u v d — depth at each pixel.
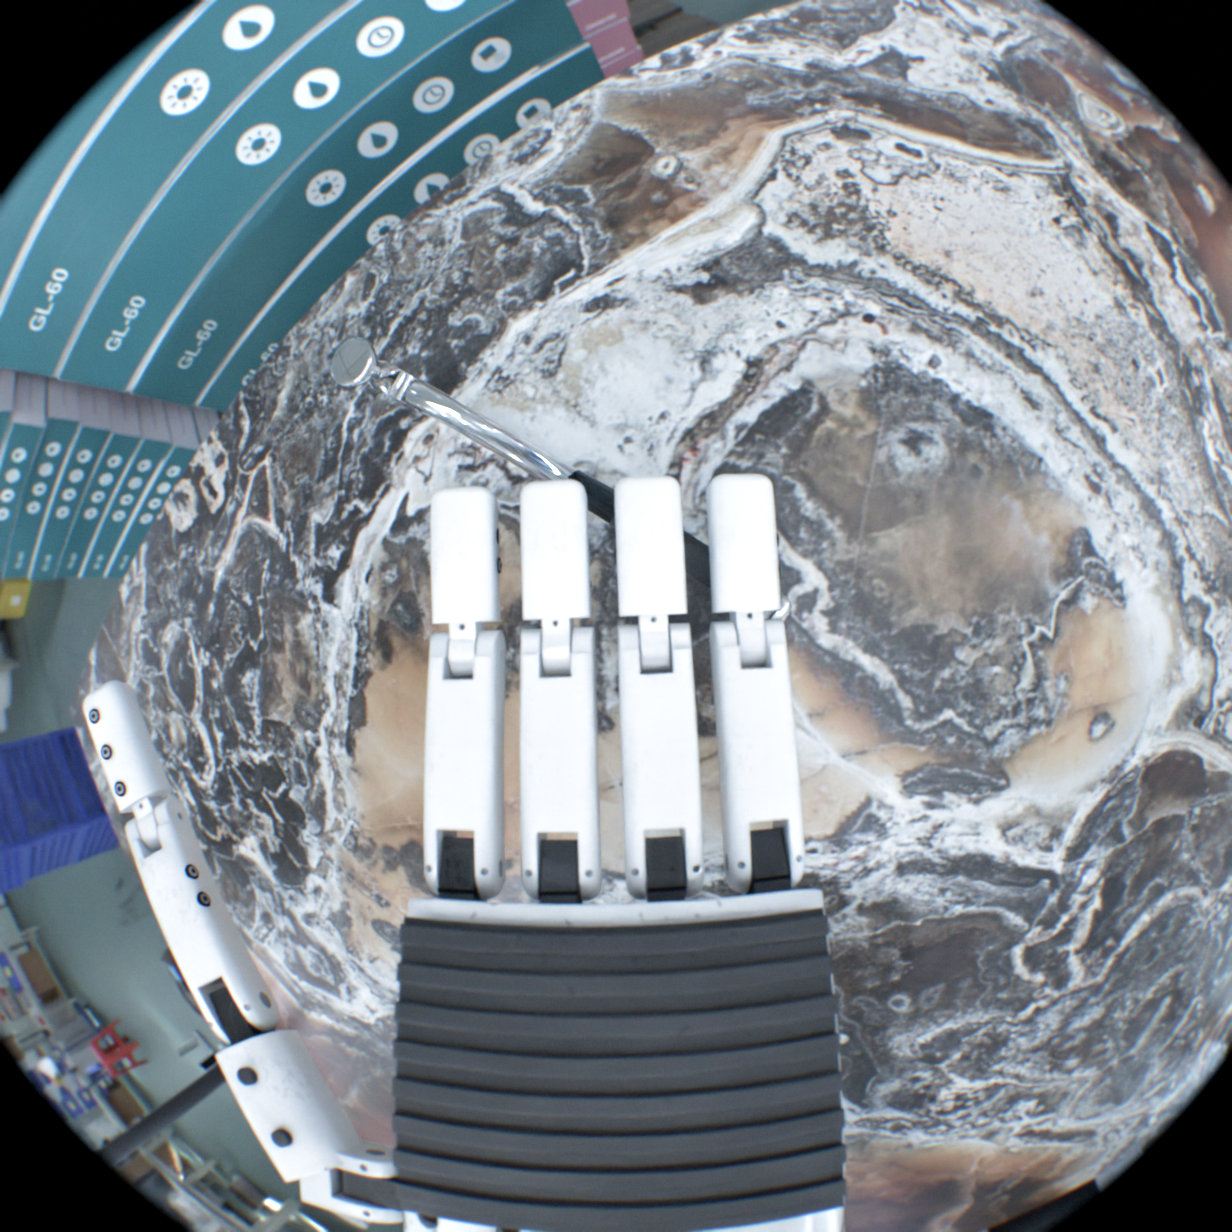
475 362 0.214
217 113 0.179
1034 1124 0.159
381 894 0.250
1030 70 0.123
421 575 0.227
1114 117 0.111
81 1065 2.153
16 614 1.906
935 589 0.175
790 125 0.169
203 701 0.281
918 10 0.134
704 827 0.203
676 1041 0.067
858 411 0.177
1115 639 0.154
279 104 0.207
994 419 0.163
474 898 0.092
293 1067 0.066
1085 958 0.158
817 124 0.166
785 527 0.188
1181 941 0.139
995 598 0.169
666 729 0.102
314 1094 0.064
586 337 0.201
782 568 0.189
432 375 0.220
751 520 0.108
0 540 0.634
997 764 0.171
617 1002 0.072
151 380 0.346
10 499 0.600
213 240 0.277
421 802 0.237
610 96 0.188
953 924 0.178
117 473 0.834
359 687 0.241
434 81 0.267
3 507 0.593
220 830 0.289
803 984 0.071
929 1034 0.181
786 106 0.168
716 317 0.188
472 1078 0.063
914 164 0.157
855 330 0.174
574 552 0.109
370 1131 0.297
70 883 2.170
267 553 0.254
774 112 0.170
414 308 0.221
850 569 0.183
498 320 0.211
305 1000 0.287
